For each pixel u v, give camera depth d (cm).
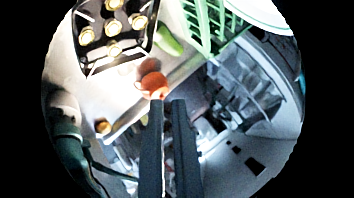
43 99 12.8
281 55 115.2
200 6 15.9
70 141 15.6
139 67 32.5
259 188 84.9
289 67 114.5
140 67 32.8
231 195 138.5
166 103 313.8
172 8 23.2
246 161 233.9
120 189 32.0
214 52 32.2
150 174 5.7
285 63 117.9
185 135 8.0
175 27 28.7
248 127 225.9
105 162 38.4
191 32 29.0
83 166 15.2
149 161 6.4
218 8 20.3
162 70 40.2
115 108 39.4
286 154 93.7
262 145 242.8
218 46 32.8
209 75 261.9
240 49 158.6
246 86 142.2
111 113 39.9
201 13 17.4
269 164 133.3
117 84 31.8
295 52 109.2
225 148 563.0
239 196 113.3
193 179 5.6
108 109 37.2
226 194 156.4
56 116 15.7
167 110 359.6
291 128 111.9
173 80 44.1
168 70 42.3
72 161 12.9
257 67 147.5
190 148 7.2
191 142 7.6
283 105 124.8
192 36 30.5
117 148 169.7
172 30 29.0
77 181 9.4
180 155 6.9
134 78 34.6
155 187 5.1
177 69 44.4
